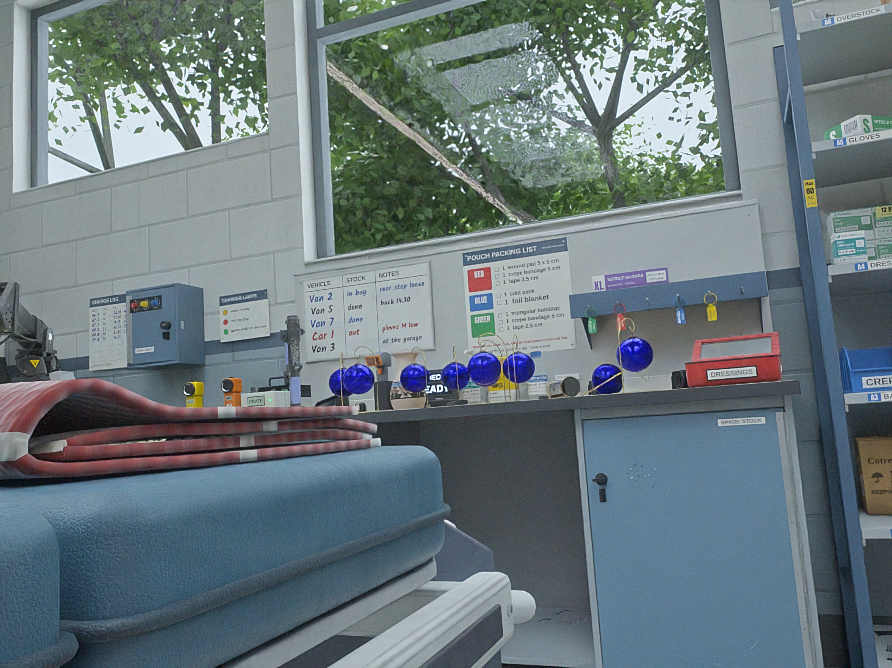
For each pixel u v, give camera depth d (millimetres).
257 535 289
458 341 2759
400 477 412
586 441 1996
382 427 2508
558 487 2577
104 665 226
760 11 2499
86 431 320
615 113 9159
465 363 2741
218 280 3241
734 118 2499
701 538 1868
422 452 457
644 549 1916
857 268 1941
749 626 1810
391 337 2854
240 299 3168
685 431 1905
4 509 202
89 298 3512
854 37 2089
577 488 2552
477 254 2757
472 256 2763
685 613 1866
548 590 2558
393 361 2851
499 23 6680
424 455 455
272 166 3187
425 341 2799
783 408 1872
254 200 3207
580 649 2078
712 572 1852
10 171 3790
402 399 2499
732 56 2521
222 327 3190
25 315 1746
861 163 2130
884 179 2317
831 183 2309
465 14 7041
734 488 1850
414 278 2840
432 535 444
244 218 3219
